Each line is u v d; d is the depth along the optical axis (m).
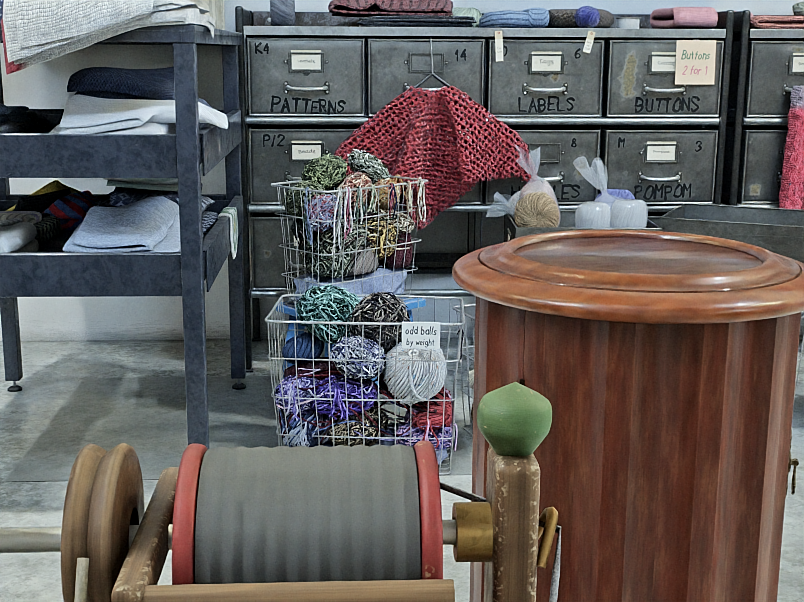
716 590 1.106
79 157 2.175
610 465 1.059
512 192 3.344
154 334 3.792
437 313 3.831
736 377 1.064
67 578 0.412
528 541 0.442
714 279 1.042
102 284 2.231
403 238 2.986
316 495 0.424
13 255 2.208
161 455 2.717
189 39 2.128
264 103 3.254
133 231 2.359
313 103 3.262
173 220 2.522
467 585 2.066
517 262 1.115
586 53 3.274
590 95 3.302
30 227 2.462
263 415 3.019
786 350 1.132
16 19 2.050
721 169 3.369
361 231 2.870
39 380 3.325
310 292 2.716
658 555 1.085
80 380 3.327
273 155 3.290
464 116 3.240
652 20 3.525
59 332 3.773
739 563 1.115
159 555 0.424
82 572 0.405
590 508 1.082
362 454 0.444
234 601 0.393
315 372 2.683
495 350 1.137
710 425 1.049
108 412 3.036
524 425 0.432
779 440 1.154
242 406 3.094
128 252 2.237
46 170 2.176
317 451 0.446
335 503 0.423
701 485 1.061
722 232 2.994
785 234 2.927
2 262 2.210
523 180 3.273
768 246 2.951
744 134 3.364
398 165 3.152
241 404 3.111
